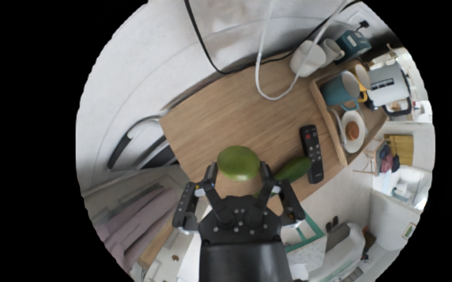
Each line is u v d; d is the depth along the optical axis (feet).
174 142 0.834
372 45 1.138
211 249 0.169
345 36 0.556
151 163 1.410
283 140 0.936
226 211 0.290
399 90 0.439
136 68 0.308
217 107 0.851
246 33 0.554
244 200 0.358
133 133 0.667
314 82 0.804
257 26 0.517
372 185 4.680
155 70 0.437
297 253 1.154
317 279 2.437
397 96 0.514
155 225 1.173
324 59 0.661
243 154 0.487
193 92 0.929
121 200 0.984
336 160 1.024
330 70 0.929
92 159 0.304
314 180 0.934
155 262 0.668
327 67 0.922
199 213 2.401
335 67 0.933
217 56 0.662
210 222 0.275
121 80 0.272
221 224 0.273
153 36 0.225
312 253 1.203
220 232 0.254
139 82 0.405
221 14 0.325
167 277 0.558
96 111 0.197
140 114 0.647
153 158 1.324
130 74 0.302
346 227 4.155
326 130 0.977
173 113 0.810
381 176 4.808
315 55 0.651
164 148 1.314
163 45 0.320
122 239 0.397
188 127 0.838
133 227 0.706
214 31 0.429
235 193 0.933
